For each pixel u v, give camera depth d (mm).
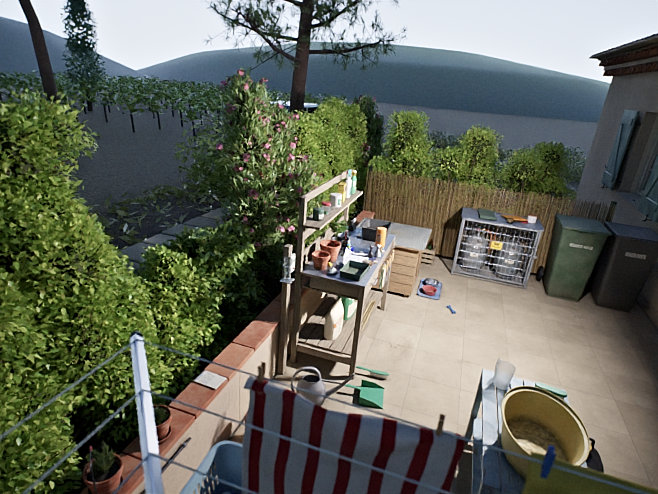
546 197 5599
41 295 1855
